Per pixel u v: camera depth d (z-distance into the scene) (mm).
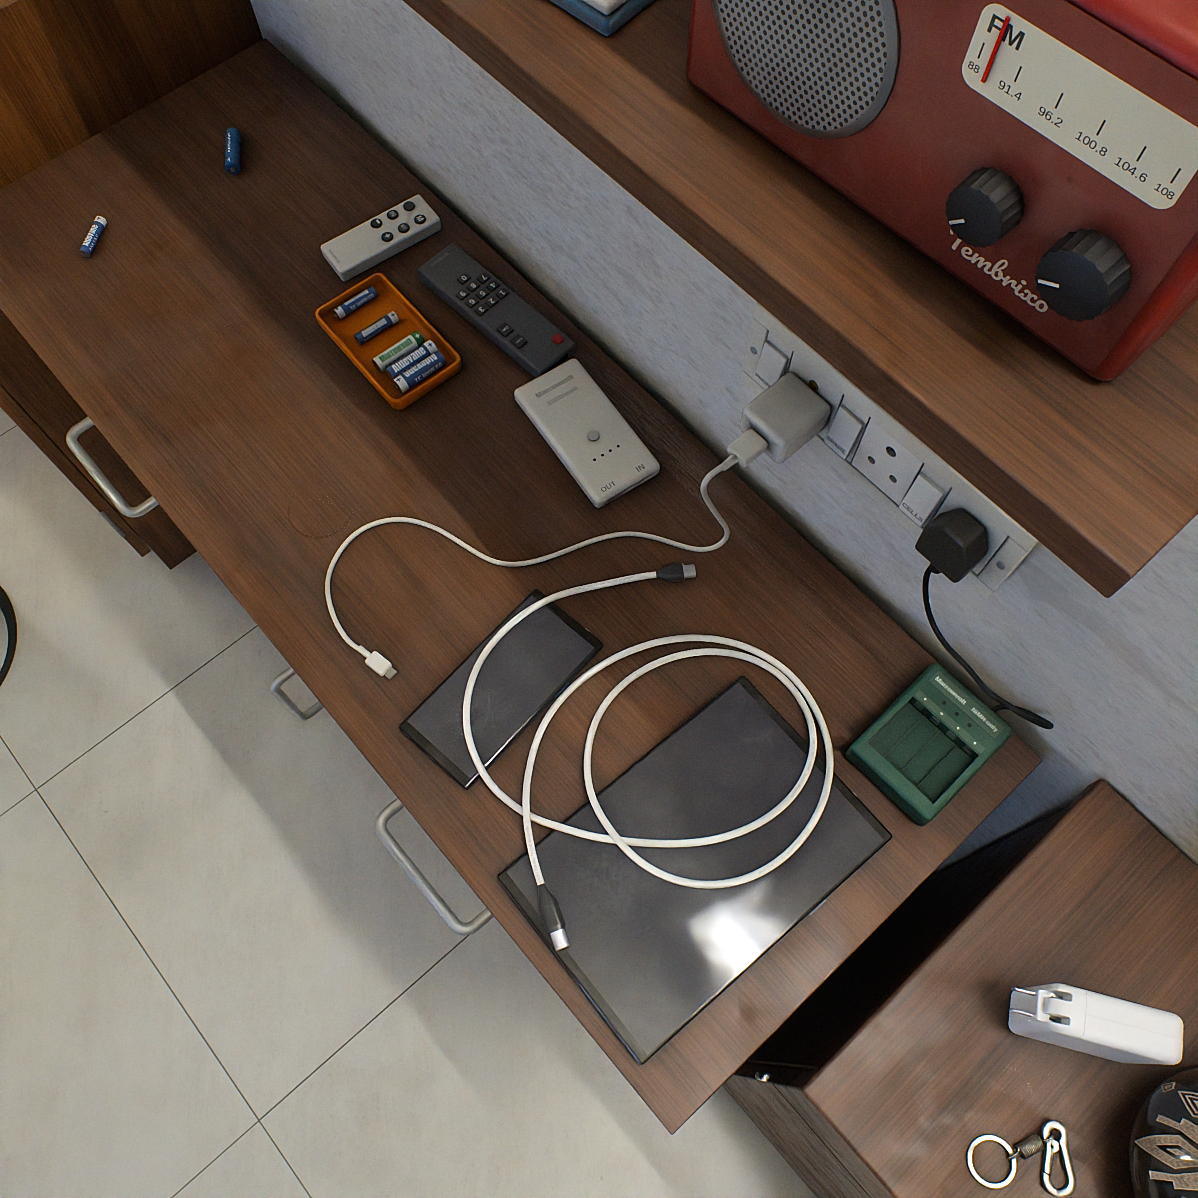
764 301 412
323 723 1618
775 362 693
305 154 1039
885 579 834
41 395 1292
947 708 780
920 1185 663
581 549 864
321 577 856
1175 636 610
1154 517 355
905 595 826
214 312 963
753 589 848
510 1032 1441
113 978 1474
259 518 879
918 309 391
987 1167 667
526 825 760
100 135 1051
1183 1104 625
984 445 367
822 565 856
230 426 915
